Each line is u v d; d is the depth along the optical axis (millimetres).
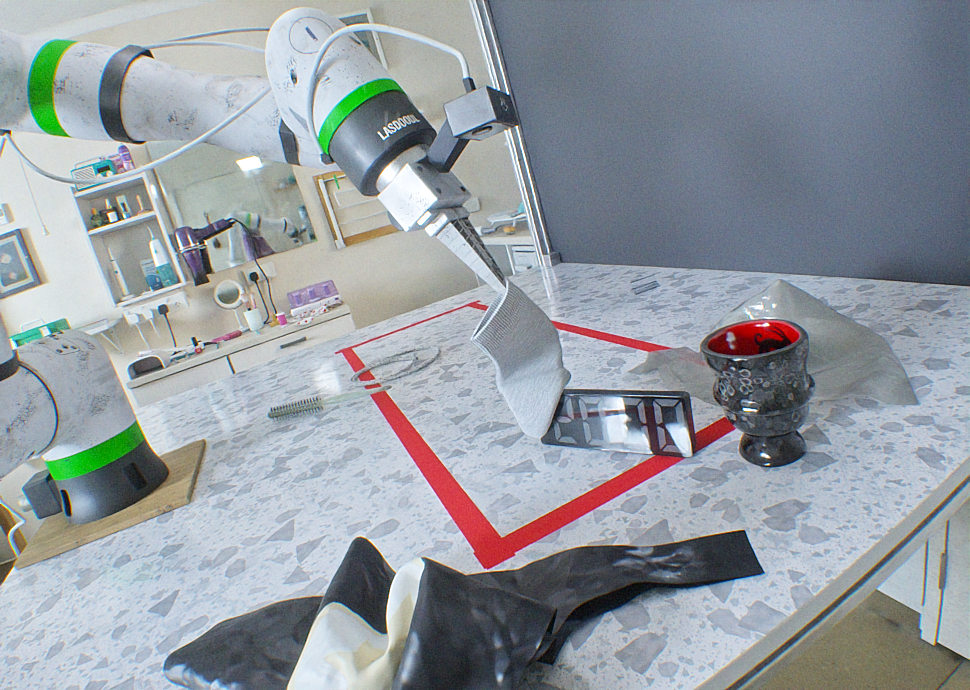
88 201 2300
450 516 503
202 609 454
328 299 2556
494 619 271
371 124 501
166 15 2326
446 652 265
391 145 500
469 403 759
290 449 775
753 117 874
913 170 669
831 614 335
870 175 728
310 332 2345
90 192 2153
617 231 1332
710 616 317
